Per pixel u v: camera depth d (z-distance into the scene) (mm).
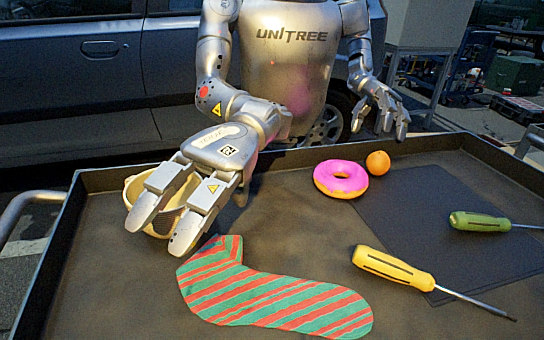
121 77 1451
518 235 488
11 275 1259
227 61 556
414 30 2228
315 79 619
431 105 2743
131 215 298
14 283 1228
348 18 593
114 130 1590
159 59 1467
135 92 1508
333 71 1767
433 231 487
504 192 597
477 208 545
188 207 291
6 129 1424
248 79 618
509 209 549
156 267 399
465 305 373
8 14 1423
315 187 577
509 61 3956
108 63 1405
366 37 760
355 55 787
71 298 353
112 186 526
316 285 387
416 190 585
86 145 1599
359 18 605
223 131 355
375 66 1904
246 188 417
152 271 393
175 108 1621
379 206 536
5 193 1718
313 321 344
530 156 2497
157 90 1539
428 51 2389
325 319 347
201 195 292
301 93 630
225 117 479
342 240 461
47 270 347
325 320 346
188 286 372
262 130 376
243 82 629
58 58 1337
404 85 4150
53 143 1536
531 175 599
